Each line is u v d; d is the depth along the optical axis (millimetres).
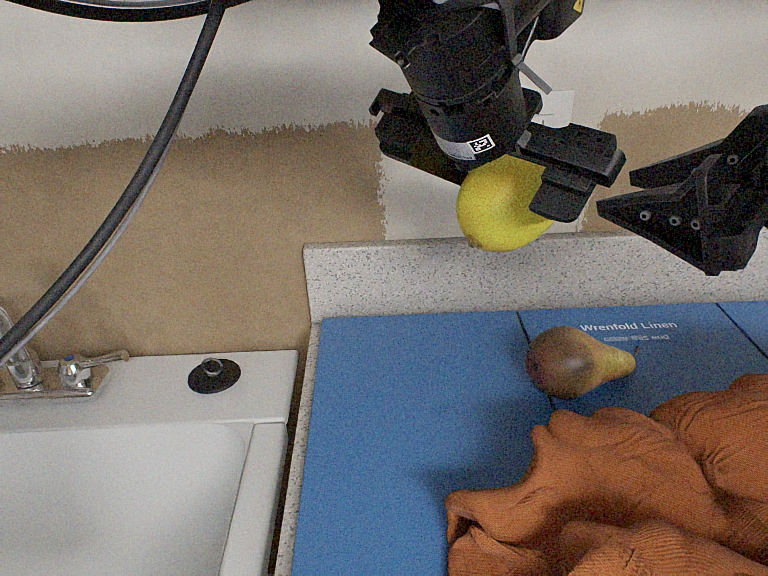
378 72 569
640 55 568
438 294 683
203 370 667
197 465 650
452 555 414
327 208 643
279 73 567
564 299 691
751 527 371
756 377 441
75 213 639
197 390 650
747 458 416
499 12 274
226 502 677
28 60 557
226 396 655
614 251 658
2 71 562
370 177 625
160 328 721
